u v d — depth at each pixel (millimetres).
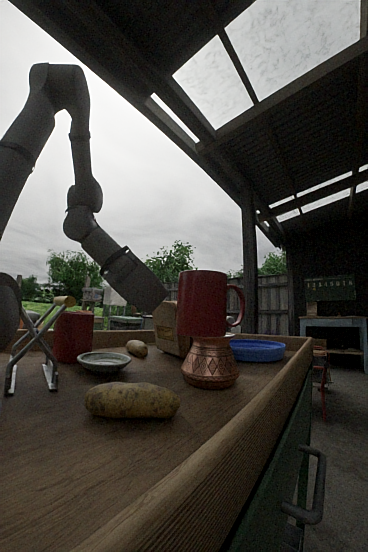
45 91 230
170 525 53
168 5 856
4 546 60
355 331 2937
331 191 2310
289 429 195
